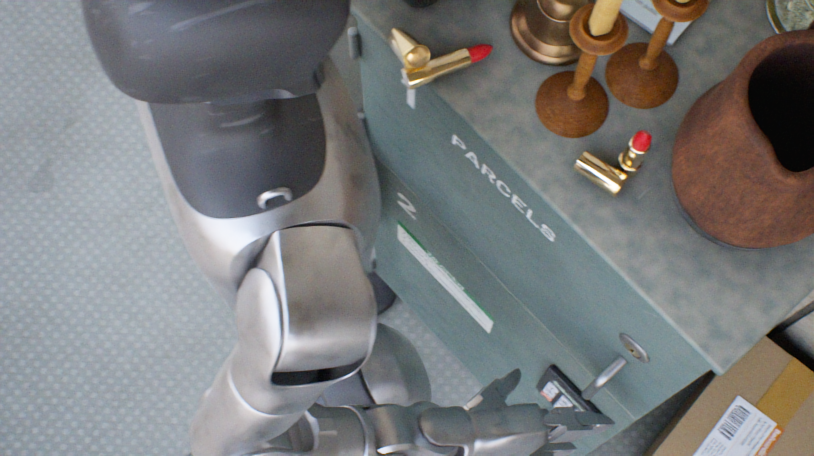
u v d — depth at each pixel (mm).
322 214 750
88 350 1855
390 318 1876
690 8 819
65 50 2005
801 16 955
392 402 1154
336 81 818
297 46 603
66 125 1965
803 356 1796
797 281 909
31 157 1948
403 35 938
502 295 1281
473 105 948
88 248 1903
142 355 1854
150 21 579
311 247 742
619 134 943
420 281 1590
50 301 1877
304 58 613
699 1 820
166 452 1810
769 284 908
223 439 841
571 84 923
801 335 1748
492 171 1002
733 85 766
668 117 948
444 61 941
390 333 1171
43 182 1935
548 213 962
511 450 1061
